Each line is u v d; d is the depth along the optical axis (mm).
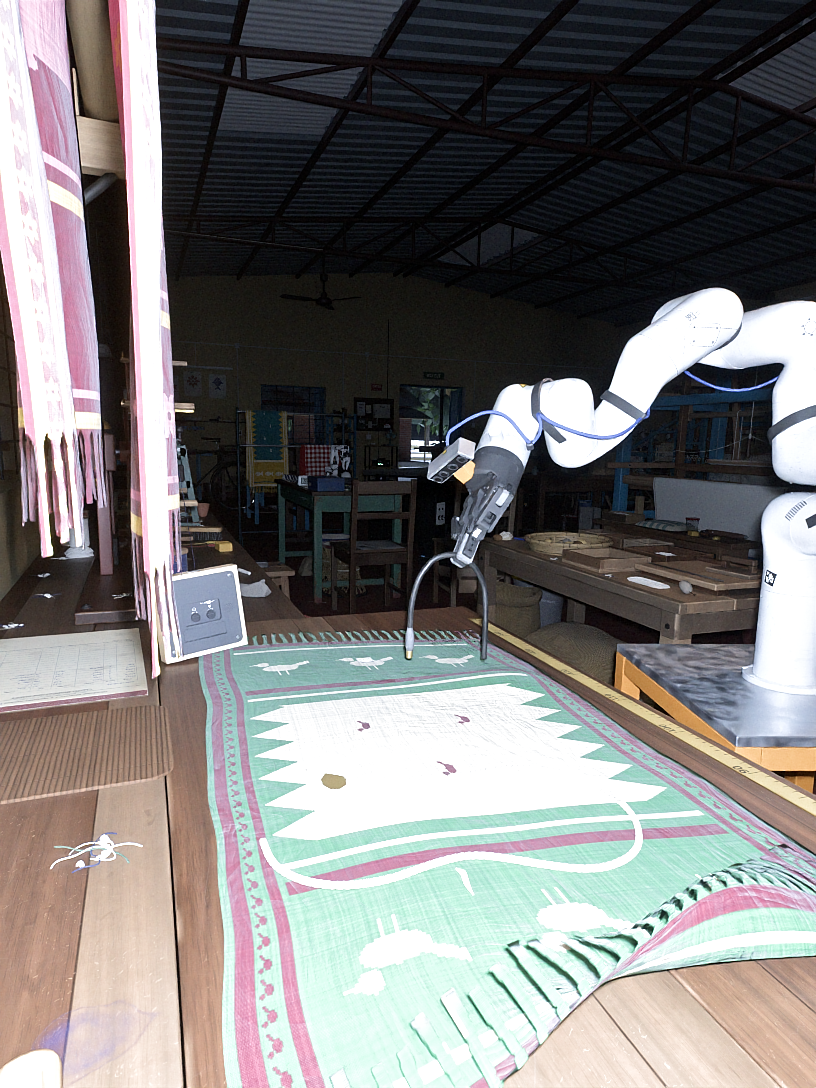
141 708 819
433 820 595
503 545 2824
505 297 13885
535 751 730
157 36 4649
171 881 514
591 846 563
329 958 438
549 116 6515
